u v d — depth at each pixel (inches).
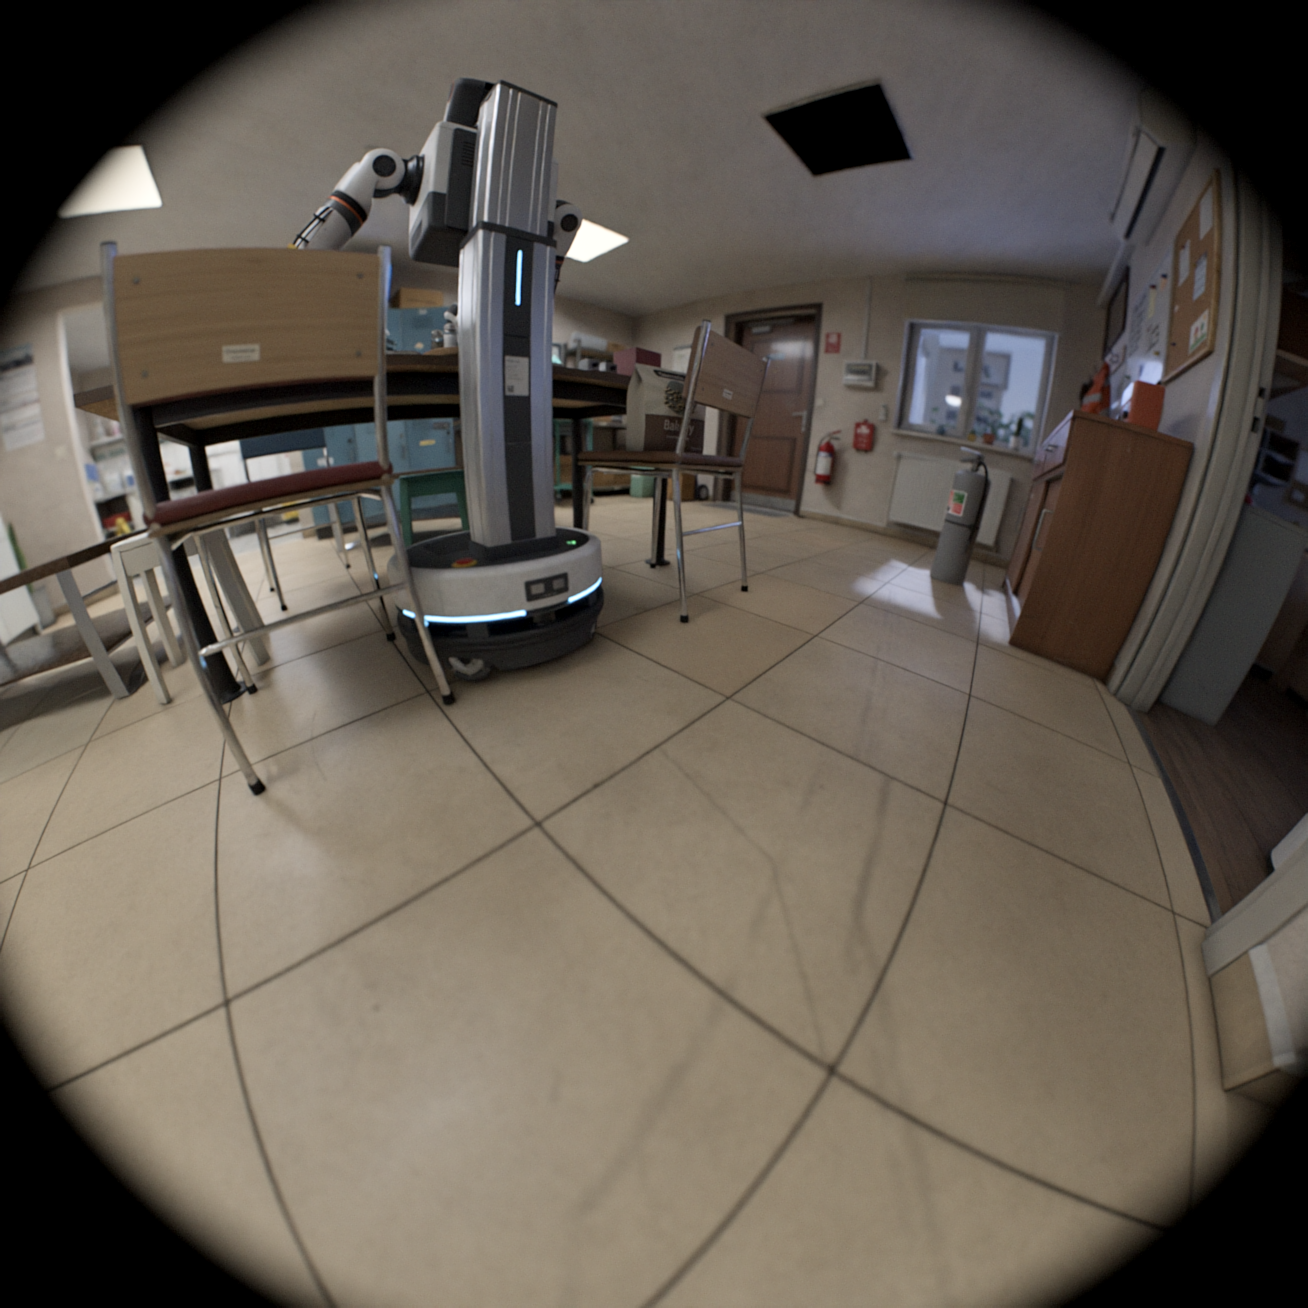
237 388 11.97
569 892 16.65
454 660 30.72
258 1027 7.87
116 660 28.93
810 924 15.52
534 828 19.76
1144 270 27.51
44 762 12.61
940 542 73.54
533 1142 7.48
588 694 31.48
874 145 36.95
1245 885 10.71
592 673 34.39
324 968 11.03
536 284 21.39
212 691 15.50
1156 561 29.26
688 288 122.12
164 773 17.03
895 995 12.16
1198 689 29.02
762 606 51.50
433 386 31.63
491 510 27.47
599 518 112.00
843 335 106.57
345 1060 8.22
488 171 14.85
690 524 107.95
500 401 24.21
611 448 182.65
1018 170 29.90
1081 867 16.07
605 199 64.97
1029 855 17.51
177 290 6.76
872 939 14.60
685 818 21.13
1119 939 11.58
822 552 86.77
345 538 94.29
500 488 27.24
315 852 15.85
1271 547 18.21
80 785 12.95
